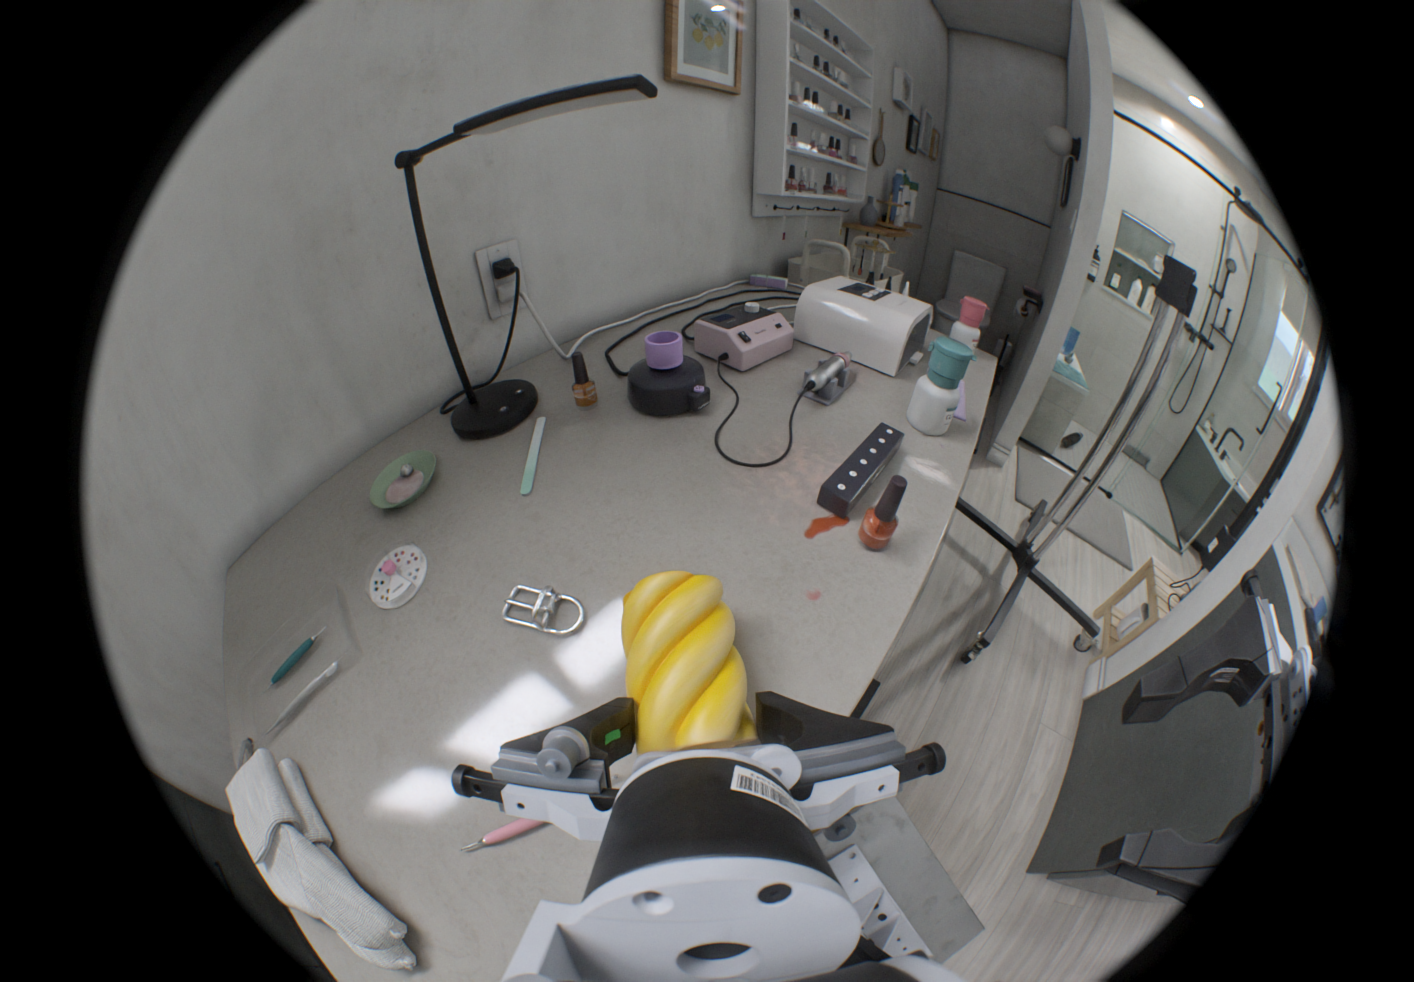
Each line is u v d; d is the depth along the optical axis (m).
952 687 0.853
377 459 0.405
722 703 0.169
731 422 0.444
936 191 1.828
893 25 0.633
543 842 0.149
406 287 0.368
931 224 2.011
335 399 0.351
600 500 0.355
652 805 0.065
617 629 0.262
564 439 0.423
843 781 0.097
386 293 0.349
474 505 0.348
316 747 0.146
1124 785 0.316
